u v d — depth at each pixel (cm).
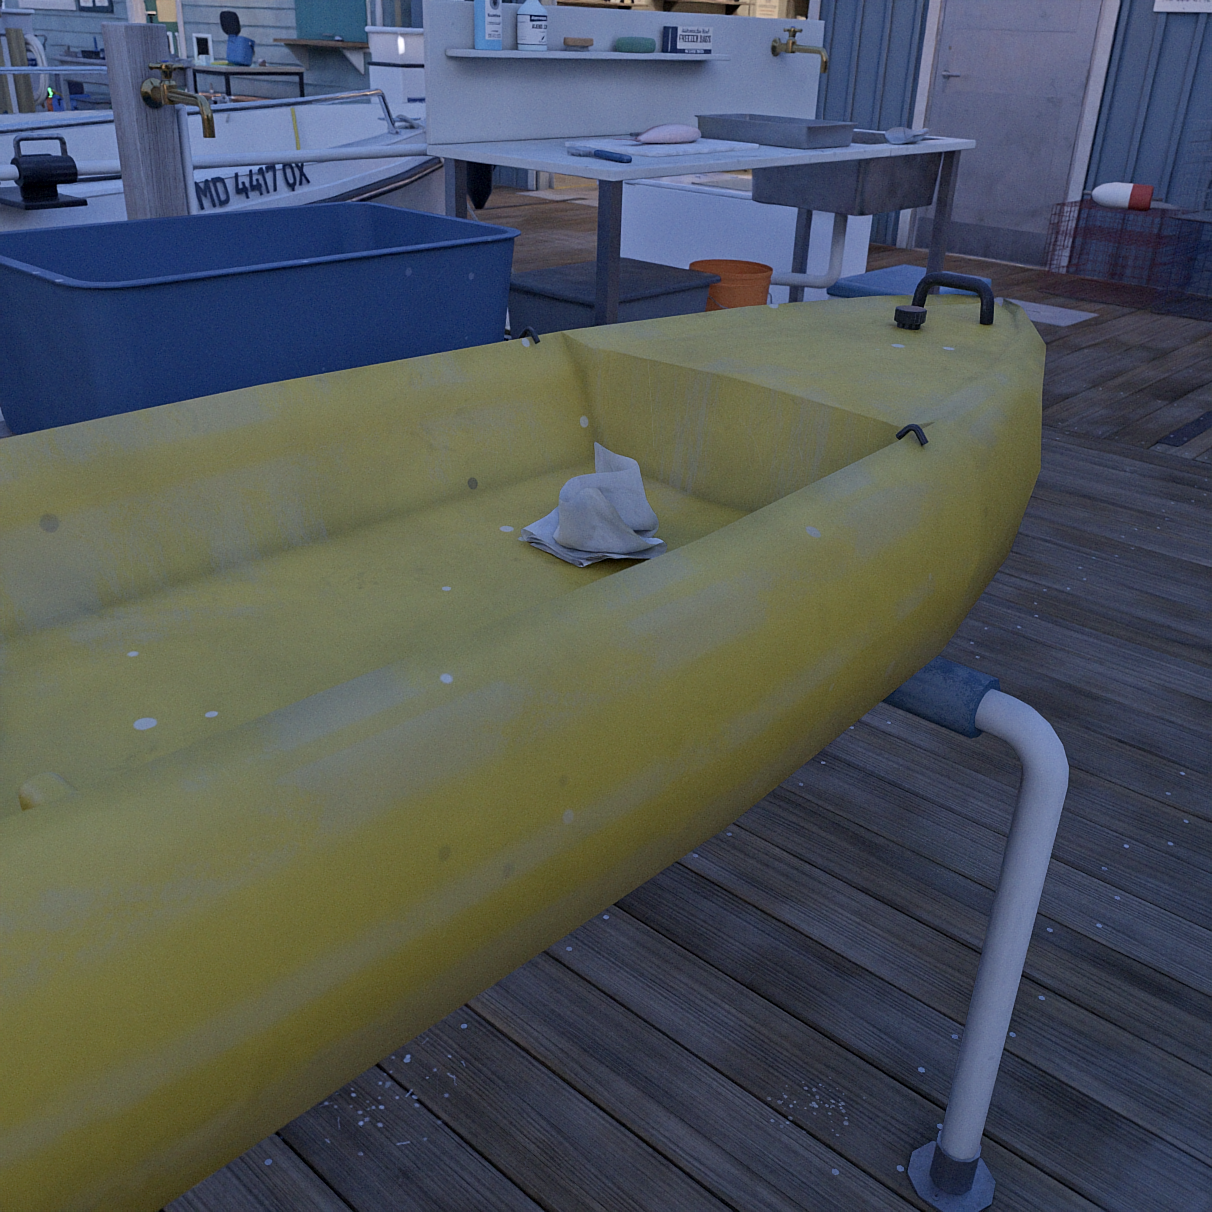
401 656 85.0
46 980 44.0
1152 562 304.9
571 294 290.7
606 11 321.6
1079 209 605.0
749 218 478.0
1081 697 240.4
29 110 845.1
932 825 199.4
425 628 89.3
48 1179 46.3
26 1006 43.7
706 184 495.3
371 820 53.4
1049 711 234.9
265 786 50.7
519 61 305.1
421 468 109.4
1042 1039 157.5
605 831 65.3
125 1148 48.4
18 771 70.8
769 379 111.0
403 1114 143.0
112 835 46.8
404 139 399.8
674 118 355.1
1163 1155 141.7
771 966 168.0
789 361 117.2
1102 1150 142.0
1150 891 186.0
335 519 103.3
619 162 272.2
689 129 309.5
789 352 120.7
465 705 57.7
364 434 105.4
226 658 83.7
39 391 205.2
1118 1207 135.1
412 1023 60.8
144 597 90.7
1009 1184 137.2
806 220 414.2
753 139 329.3
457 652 59.9
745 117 355.2
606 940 171.5
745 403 110.6
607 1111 145.2
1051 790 111.2
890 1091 148.7
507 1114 143.5
